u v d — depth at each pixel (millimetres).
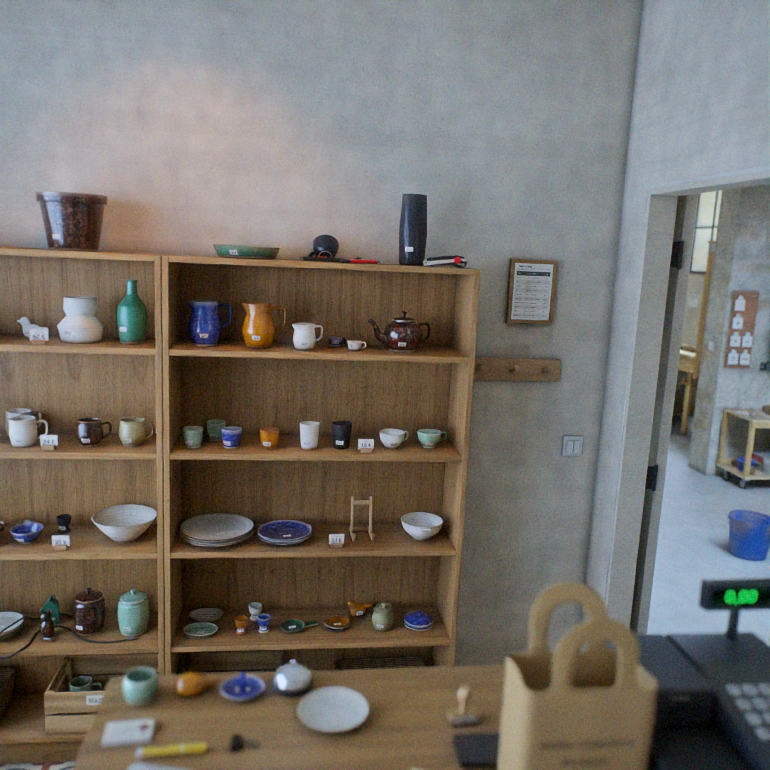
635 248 2671
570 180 2742
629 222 2722
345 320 2722
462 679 1637
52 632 2601
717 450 6600
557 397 2890
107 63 2472
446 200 2697
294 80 2556
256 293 2664
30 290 2564
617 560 2807
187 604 2844
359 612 2842
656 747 1282
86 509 2728
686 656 1449
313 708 1498
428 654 3014
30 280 2558
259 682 1573
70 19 2434
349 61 2568
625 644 1199
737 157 2073
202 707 1496
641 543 2895
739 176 2058
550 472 2945
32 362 2609
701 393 6725
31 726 2637
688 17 2348
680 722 1342
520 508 2958
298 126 2585
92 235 2391
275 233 2641
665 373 2735
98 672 2831
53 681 2644
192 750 1352
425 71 2607
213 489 2775
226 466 2765
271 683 1589
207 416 2722
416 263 2541
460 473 2619
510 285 2765
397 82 2601
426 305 2751
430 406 2824
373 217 2674
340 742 1409
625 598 2841
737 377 6494
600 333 2865
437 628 2797
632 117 2718
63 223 2331
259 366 2713
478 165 2689
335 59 2561
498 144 2685
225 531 2648
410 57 2592
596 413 2923
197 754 1358
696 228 9016
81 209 2337
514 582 3014
